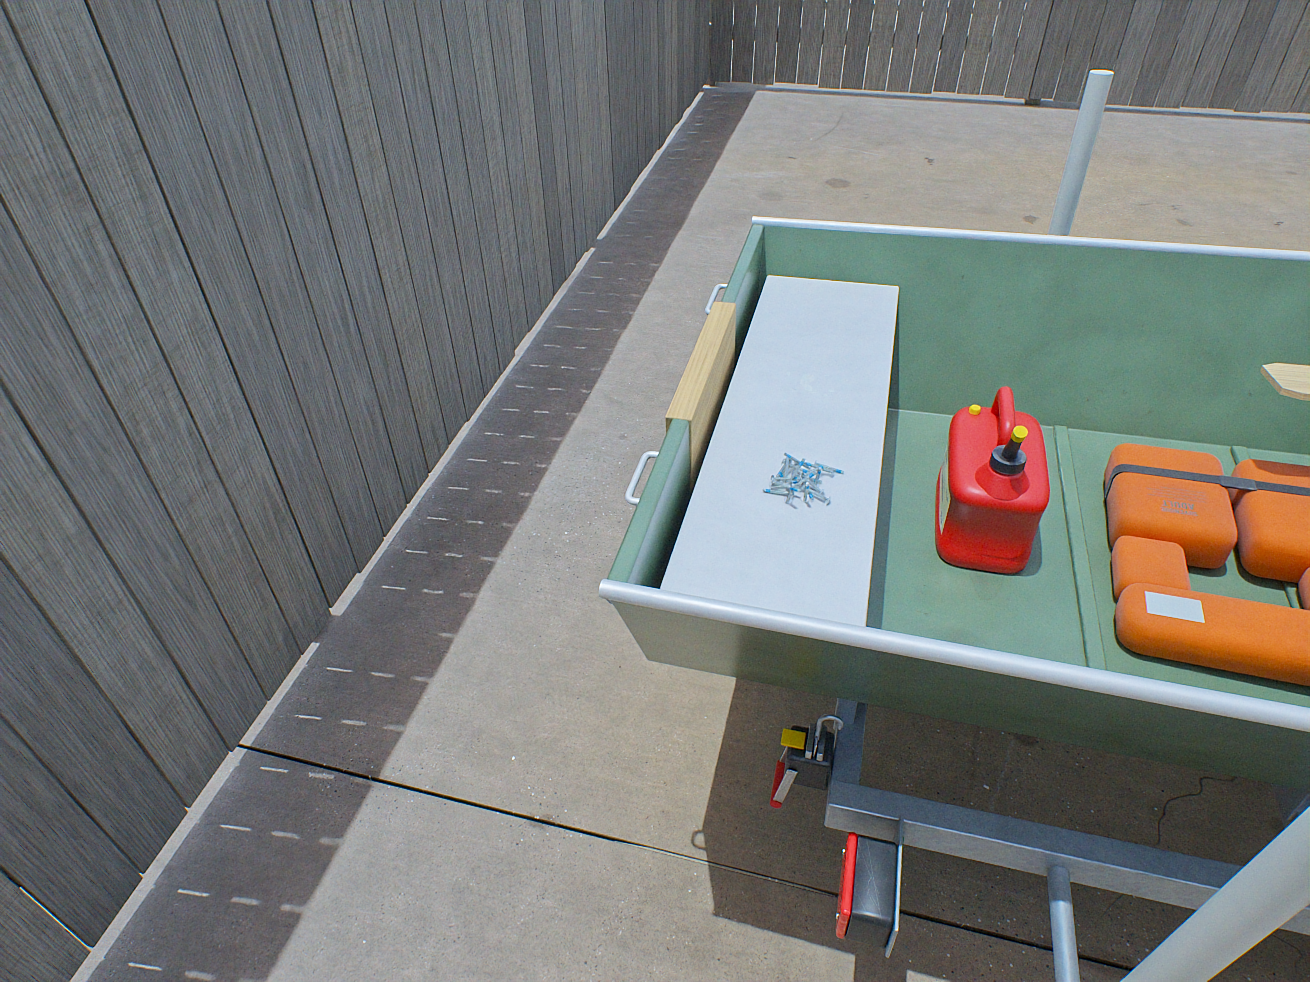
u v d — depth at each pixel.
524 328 3.294
